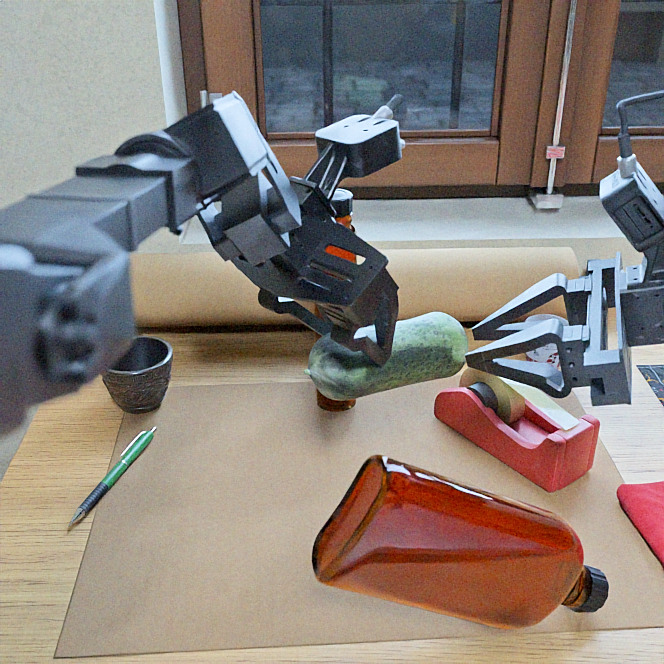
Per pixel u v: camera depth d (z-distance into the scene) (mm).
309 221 543
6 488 721
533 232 989
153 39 852
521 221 1020
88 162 371
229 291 895
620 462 746
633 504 674
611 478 726
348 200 745
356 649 569
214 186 400
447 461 748
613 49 974
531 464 712
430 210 1055
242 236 500
